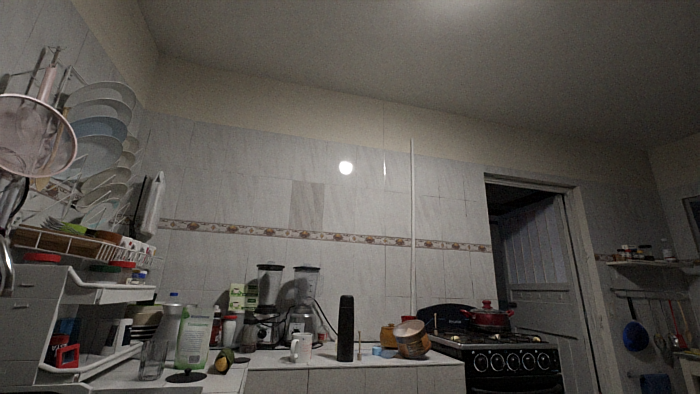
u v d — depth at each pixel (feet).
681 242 8.066
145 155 5.303
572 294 7.544
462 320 5.834
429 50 5.586
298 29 5.233
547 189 7.917
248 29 5.270
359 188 6.297
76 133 3.435
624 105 6.970
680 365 7.105
